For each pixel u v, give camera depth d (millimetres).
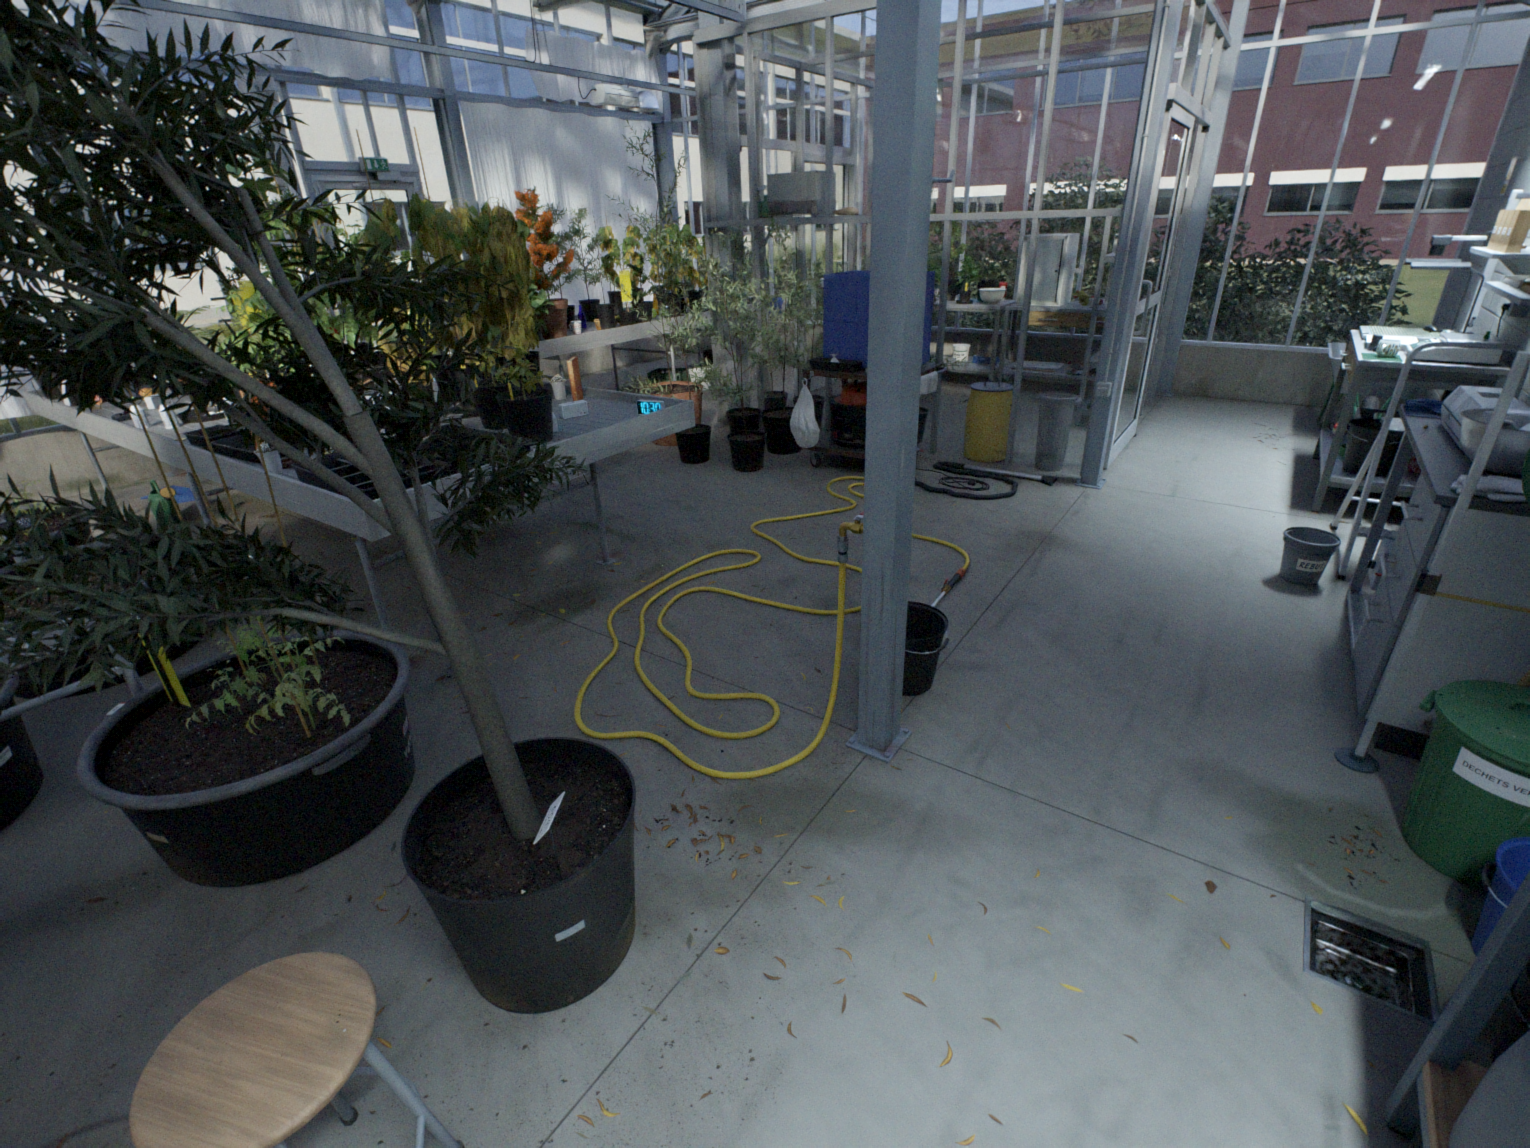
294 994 1134
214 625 1148
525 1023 1586
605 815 1655
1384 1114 1368
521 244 3358
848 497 4524
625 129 8129
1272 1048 1486
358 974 1162
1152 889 1849
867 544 2065
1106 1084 1437
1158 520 4041
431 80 6500
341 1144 1380
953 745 2380
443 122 6649
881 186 1660
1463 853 1796
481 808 1688
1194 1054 1482
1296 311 6044
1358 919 1752
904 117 1575
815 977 1664
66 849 2078
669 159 8781
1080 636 2964
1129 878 1882
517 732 2511
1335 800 2103
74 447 4987
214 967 1727
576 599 3396
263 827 1860
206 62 1126
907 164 1609
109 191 1177
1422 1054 1271
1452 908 1765
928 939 1743
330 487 2527
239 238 1154
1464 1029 1195
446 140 6717
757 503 4477
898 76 1550
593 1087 1463
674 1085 1462
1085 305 6534
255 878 1932
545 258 5678
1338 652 2798
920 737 2422
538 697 2695
